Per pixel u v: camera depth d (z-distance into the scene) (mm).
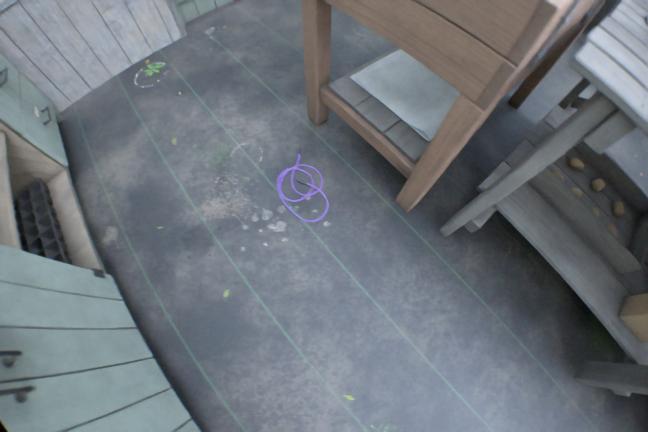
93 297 645
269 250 950
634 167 1157
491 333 849
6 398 261
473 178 1085
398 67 993
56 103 1156
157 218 986
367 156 1111
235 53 1358
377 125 879
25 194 849
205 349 815
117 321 677
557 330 846
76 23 969
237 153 1105
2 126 649
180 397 751
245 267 925
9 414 249
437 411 754
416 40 504
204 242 955
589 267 722
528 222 778
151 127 1157
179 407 646
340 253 952
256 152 1108
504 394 768
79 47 1059
